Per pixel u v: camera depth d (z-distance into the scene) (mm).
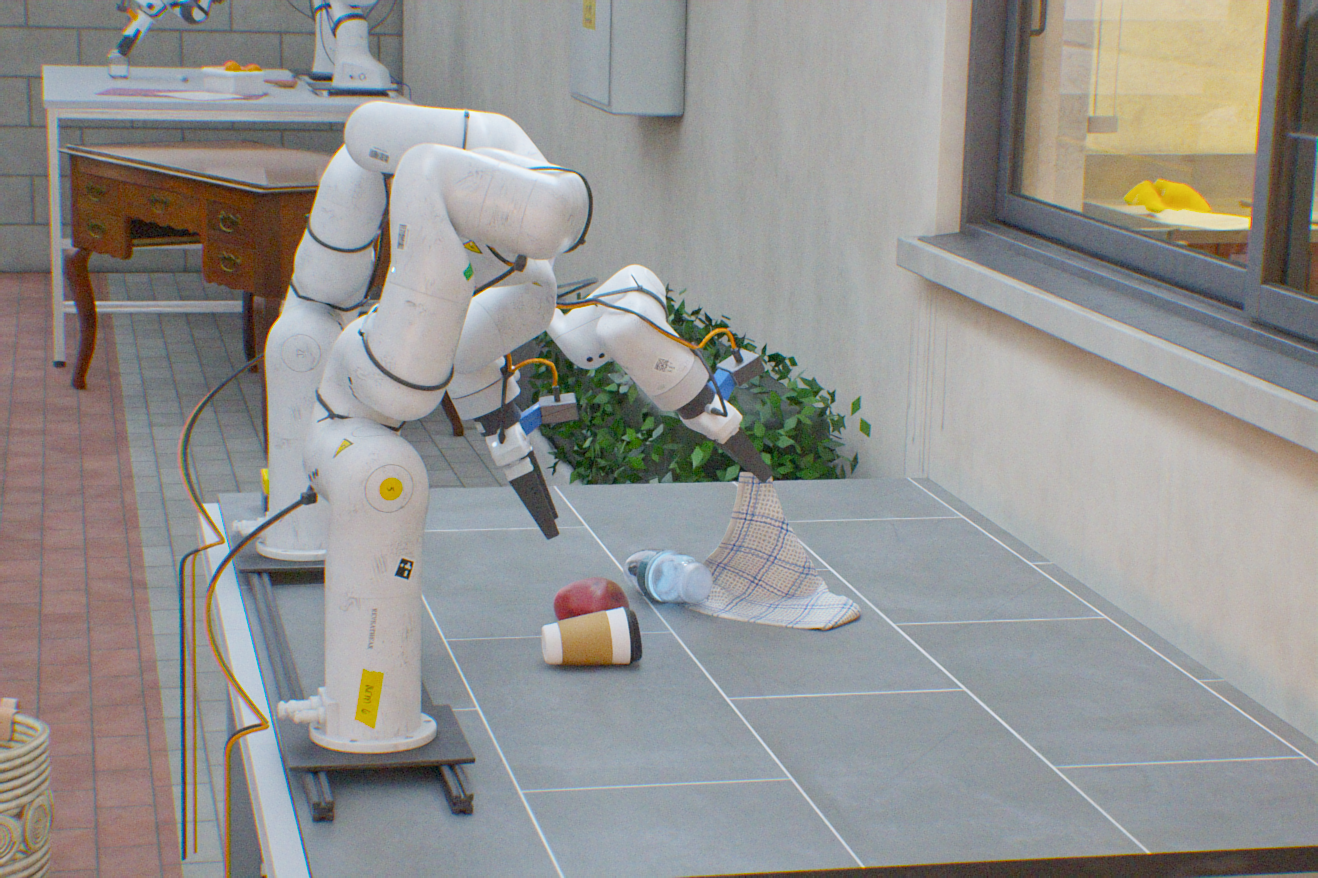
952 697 2936
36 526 6675
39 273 10981
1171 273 3663
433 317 2564
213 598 3402
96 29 10845
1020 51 4249
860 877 2413
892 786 2635
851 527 3725
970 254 4154
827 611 3234
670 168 6267
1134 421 3569
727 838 2477
